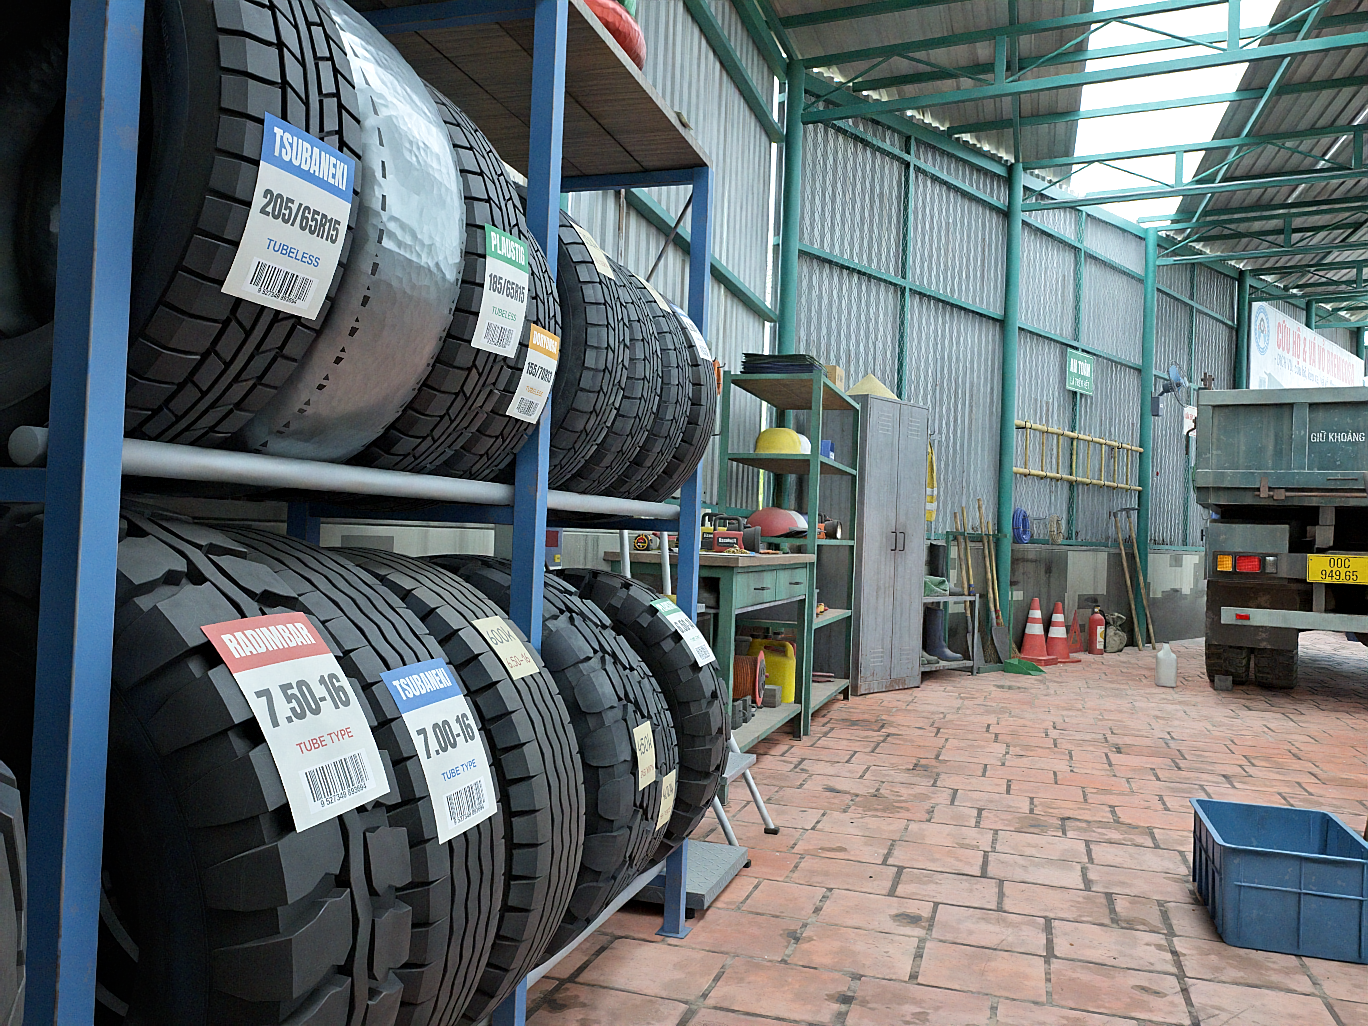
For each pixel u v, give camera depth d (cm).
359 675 115.8
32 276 132.1
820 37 665.1
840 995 221.5
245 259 96.0
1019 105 783.0
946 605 808.0
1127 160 912.5
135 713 92.7
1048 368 951.5
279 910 91.1
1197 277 1190.6
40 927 88.4
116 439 91.7
